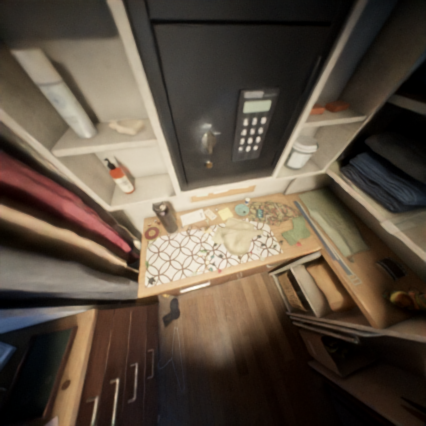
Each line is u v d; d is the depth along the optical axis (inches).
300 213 33.72
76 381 17.74
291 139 17.58
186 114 12.55
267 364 43.12
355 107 18.65
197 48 9.46
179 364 43.00
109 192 20.29
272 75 11.69
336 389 33.94
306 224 32.58
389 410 24.08
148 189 21.85
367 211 32.47
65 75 12.70
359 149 25.29
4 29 10.25
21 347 19.54
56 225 16.69
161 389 40.07
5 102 9.92
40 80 10.18
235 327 48.27
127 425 24.71
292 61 11.25
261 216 33.65
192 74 10.47
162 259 27.55
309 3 9.11
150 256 27.88
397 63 14.56
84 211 16.81
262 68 11.16
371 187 20.79
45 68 10.00
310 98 14.06
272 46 10.25
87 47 11.75
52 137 13.01
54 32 10.83
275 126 15.62
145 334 36.66
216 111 12.93
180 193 20.92
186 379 41.21
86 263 19.20
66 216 15.39
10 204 12.41
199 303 52.29
